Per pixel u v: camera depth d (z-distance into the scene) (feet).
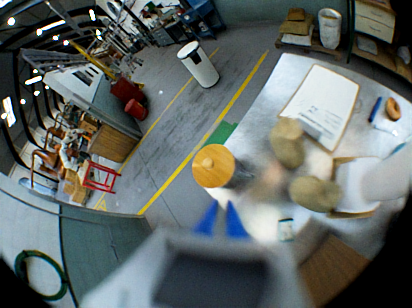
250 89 5.239
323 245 0.355
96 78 12.145
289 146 0.787
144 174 6.375
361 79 0.671
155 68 13.814
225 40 8.511
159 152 6.561
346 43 2.747
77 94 5.225
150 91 11.170
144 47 28.778
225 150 1.030
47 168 24.677
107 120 6.607
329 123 0.862
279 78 1.491
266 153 1.191
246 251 0.181
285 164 0.879
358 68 2.205
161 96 9.447
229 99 5.661
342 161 0.626
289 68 1.451
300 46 4.171
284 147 0.842
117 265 1.965
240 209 1.047
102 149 7.083
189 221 3.839
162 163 6.049
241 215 1.007
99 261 1.731
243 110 4.966
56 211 2.076
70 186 8.395
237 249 0.193
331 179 0.657
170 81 9.858
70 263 1.059
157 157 6.459
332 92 0.931
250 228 0.886
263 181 1.070
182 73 9.413
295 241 0.576
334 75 0.959
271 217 0.840
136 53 31.494
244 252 0.179
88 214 2.994
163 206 4.745
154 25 16.548
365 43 1.509
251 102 4.915
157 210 4.782
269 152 1.176
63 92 4.676
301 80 1.271
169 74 10.670
